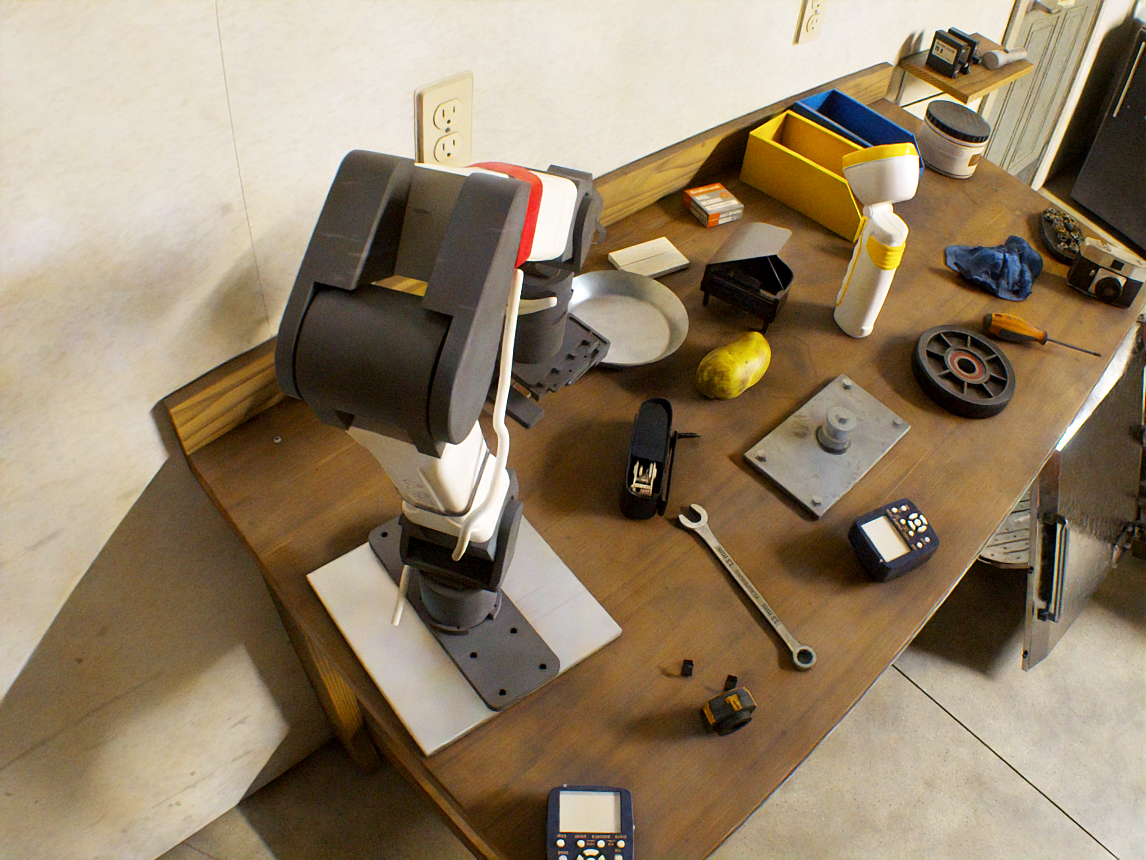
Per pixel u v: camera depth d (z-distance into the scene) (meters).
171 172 0.627
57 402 0.667
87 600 0.830
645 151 1.093
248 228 0.726
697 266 1.062
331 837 1.375
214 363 0.791
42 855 1.011
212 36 0.576
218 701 1.146
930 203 1.230
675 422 0.893
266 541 0.753
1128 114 2.636
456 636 0.693
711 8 0.992
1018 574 1.881
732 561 0.783
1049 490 1.427
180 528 0.887
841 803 1.502
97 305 0.646
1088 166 2.886
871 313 0.975
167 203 0.643
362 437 0.444
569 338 0.756
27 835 0.957
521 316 0.684
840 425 0.856
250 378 0.809
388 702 0.663
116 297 0.657
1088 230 1.259
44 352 0.627
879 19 1.309
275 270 0.780
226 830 1.348
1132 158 2.715
